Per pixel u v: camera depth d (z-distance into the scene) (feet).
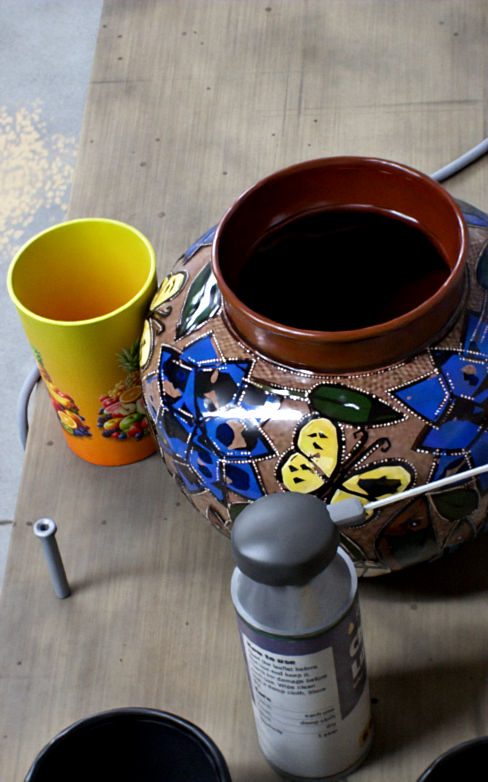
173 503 4.014
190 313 3.655
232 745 3.655
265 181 3.680
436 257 4.013
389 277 4.077
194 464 3.603
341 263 4.073
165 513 4.000
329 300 4.109
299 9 4.920
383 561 3.629
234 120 4.696
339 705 3.443
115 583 3.907
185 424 3.590
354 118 4.658
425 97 4.677
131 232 3.906
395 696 3.684
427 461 3.483
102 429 3.998
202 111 4.727
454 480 3.262
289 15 4.910
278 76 4.776
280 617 3.277
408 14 4.866
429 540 3.600
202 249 3.782
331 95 4.715
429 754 3.602
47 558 3.812
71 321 4.080
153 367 3.679
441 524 3.580
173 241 4.470
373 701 3.682
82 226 3.942
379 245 4.040
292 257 4.046
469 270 3.626
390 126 4.628
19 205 8.973
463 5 4.866
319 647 3.311
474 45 4.772
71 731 3.396
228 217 3.633
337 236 4.031
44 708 3.746
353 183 3.725
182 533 3.965
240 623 3.343
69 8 9.796
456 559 3.859
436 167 4.529
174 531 3.970
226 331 3.598
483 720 3.634
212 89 4.771
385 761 3.602
